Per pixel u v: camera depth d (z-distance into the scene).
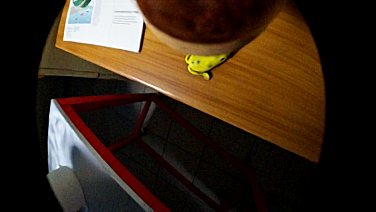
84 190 0.363
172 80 0.221
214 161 1.109
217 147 0.883
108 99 0.599
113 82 1.365
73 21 0.282
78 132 0.354
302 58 0.158
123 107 1.354
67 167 0.374
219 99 0.201
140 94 0.880
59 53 0.378
